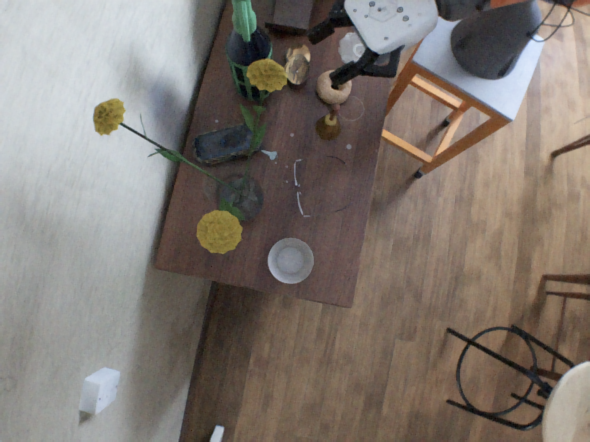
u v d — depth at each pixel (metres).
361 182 0.780
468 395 1.585
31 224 0.372
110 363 0.649
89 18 0.388
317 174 0.781
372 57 0.448
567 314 1.646
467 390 1.588
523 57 1.006
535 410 1.573
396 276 1.662
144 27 0.525
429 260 1.675
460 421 1.566
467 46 0.945
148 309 0.816
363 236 0.763
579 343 1.624
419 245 1.685
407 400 1.579
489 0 0.376
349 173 0.783
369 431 1.556
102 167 0.503
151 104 0.618
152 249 0.771
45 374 0.437
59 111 0.381
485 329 1.491
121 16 0.454
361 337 1.619
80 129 0.430
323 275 0.749
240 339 1.609
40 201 0.381
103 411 0.643
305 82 0.793
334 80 0.464
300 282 0.746
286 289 0.744
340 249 0.758
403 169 1.738
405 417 1.567
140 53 0.534
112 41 0.450
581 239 1.703
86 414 0.572
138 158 0.615
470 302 1.649
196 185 0.773
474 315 1.642
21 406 0.386
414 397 1.582
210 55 0.820
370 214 1.703
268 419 1.558
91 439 0.600
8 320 0.354
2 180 0.316
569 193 1.738
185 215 0.763
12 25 0.277
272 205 0.769
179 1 0.623
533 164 1.757
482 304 1.649
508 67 0.947
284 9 0.786
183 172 0.777
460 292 1.657
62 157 0.406
